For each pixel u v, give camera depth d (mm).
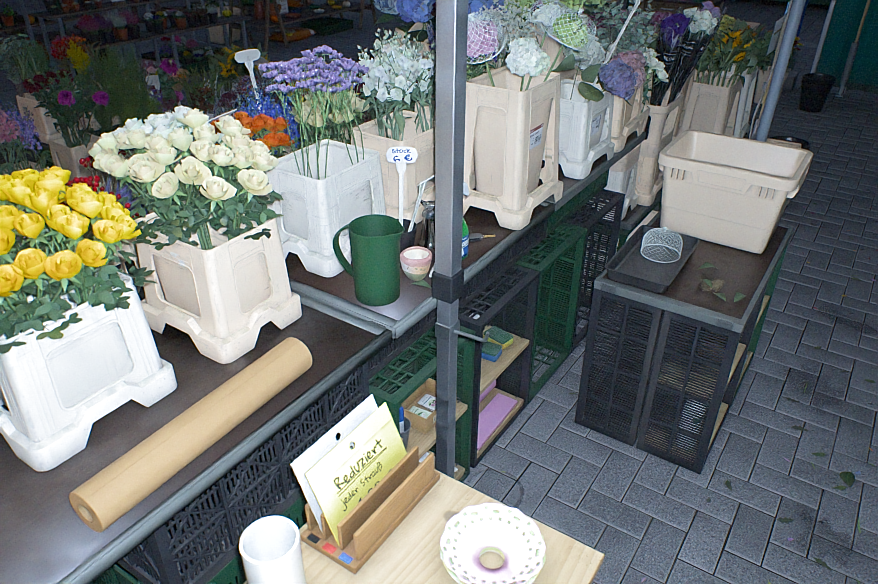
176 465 1174
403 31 2839
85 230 1125
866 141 5341
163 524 1152
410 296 1724
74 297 1169
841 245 3837
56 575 1036
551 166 2219
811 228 4020
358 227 1671
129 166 1343
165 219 1469
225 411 1255
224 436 1293
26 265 1061
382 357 1876
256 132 2032
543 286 2900
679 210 2484
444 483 1273
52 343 1171
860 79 6391
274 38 8276
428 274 1819
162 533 1224
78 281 1108
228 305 1451
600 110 2382
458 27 1259
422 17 2731
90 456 1247
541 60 1754
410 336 1982
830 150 5160
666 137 3192
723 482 2336
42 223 1088
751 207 2328
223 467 1237
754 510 2232
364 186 1864
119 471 1109
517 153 1952
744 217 2360
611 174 3015
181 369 1467
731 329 2047
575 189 2326
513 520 1157
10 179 1201
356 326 1609
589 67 2491
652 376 2298
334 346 1541
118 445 1272
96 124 4251
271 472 1444
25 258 1059
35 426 1186
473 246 1957
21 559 1060
